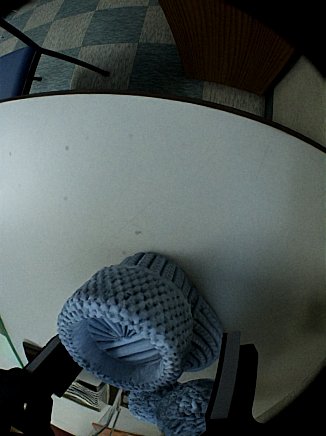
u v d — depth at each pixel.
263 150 0.089
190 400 0.055
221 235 0.107
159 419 0.057
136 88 0.777
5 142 0.139
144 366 0.083
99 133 0.115
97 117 0.112
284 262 0.097
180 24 0.325
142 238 0.122
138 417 0.081
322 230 0.084
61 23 0.762
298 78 0.286
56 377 0.074
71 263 0.143
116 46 0.739
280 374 0.111
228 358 0.053
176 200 0.110
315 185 0.081
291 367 0.106
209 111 0.093
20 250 0.159
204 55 0.467
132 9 0.640
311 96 0.243
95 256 0.135
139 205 0.118
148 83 0.756
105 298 0.068
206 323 0.104
